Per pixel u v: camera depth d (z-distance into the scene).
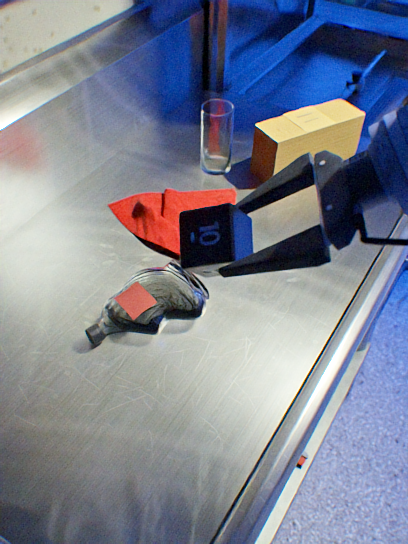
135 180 1.275
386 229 1.165
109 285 1.040
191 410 0.855
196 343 0.947
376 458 1.747
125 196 1.233
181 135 1.414
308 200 1.231
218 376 0.900
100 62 1.204
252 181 1.279
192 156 1.348
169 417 0.846
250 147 1.379
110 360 0.919
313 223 1.175
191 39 1.456
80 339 0.949
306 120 1.247
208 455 0.804
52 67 1.128
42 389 0.878
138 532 0.727
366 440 1.791
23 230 1.147
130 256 1.096
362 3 2.158
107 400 0.866
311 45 1.971
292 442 0.738
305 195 1.244
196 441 0.819
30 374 0.898
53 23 1.119
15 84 1.068
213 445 0.815
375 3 2.134
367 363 2.004
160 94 1.426
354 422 1.836
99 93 1.222
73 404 0.860
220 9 1.453
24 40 1.072
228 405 0.862
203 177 1.287
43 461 0.794
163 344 0.944
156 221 1.132
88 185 1.259
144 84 1.351
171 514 0.744
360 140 1.409
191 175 1.292
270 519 1.359
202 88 1.720
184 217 0.640
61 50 1.157
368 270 1.078
